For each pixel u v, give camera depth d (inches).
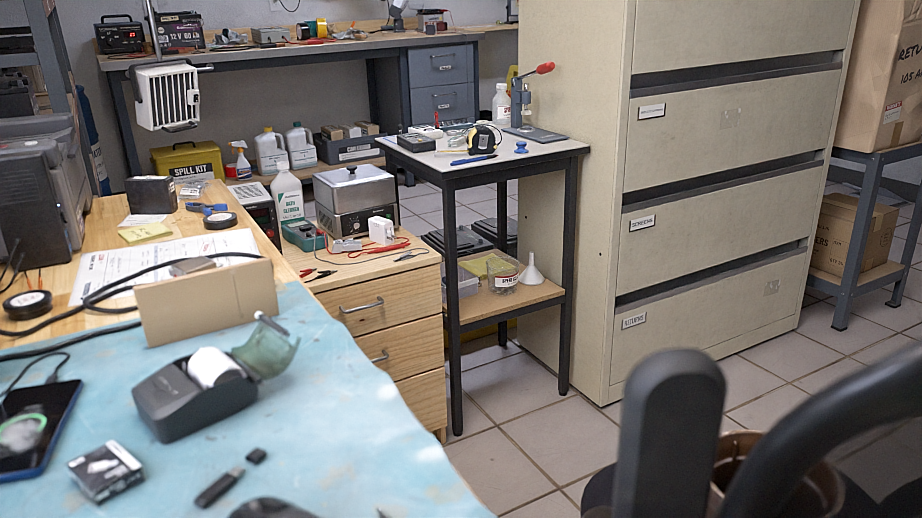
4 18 132.83
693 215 74.92
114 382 29.62
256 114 163.29
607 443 72.96
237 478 23.66
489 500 65.58
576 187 71.05
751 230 81.16
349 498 22.59
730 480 35.09
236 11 153.34
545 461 70.57
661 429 19.27
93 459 23.77
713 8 65.96
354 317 61.73
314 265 62.60
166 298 31.85
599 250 72.02
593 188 70.63
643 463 19.73
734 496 19.81
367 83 173.03
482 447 72.97
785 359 87.43
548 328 84.68
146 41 145.73
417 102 156.90
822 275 95.31
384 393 27.89
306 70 165.67
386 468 23.89
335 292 59.87
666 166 70.16
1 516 22.25
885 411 15.49
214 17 151.51
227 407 26.77
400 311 64.05
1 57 63.30
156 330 32.11
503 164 64.39
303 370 30.10
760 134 75.95
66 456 25.02
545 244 81.09
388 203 68.86
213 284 32.77
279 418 26.84
